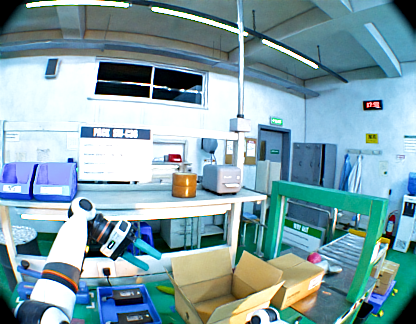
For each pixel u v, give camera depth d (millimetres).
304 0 1949
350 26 1854
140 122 3310
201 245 3397
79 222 403
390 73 2693
